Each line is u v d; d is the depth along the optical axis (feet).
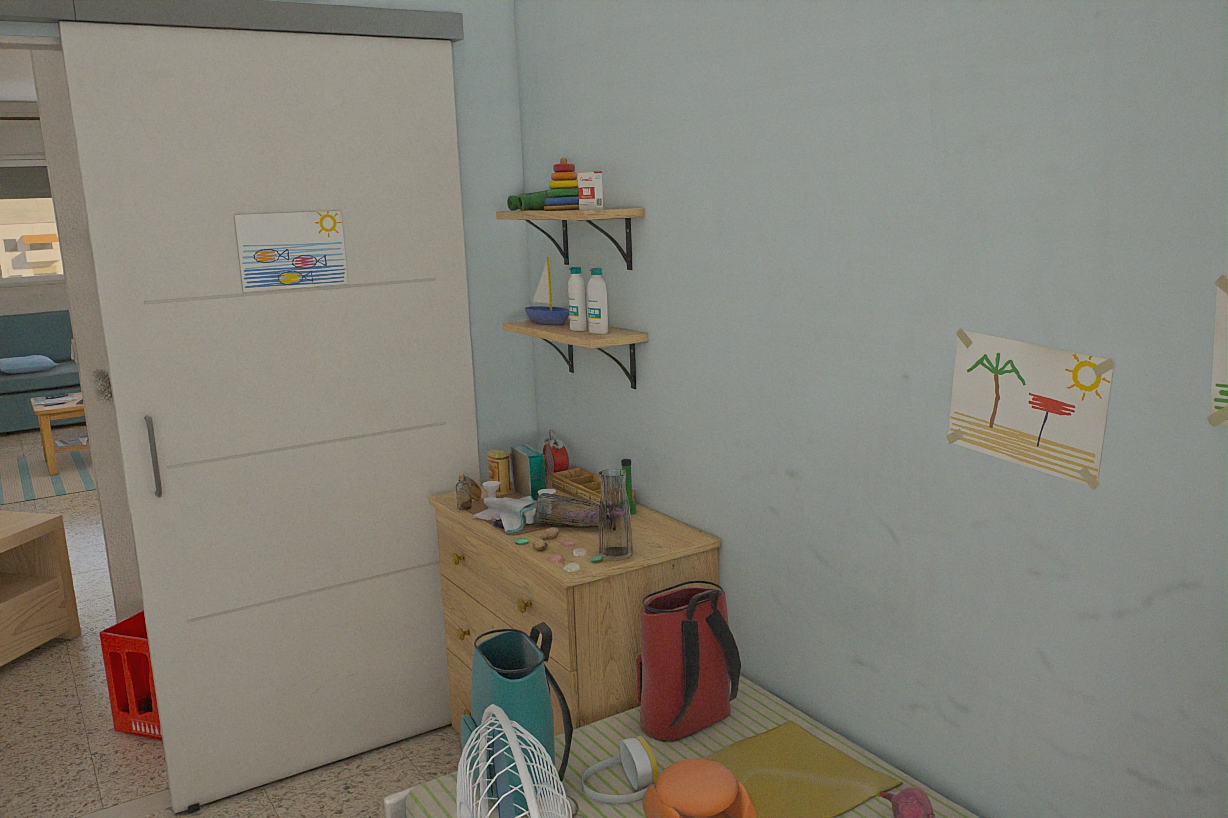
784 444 7.343
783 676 7.748
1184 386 4.804
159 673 8.868
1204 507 4.807
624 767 6.661
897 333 6.276
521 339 10.458
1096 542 5.318
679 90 7.793
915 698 6.597
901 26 5.910
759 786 6.426
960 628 6.189
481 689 6.332
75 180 11.496
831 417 6.885
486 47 9.743
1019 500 5.689
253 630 9.253
